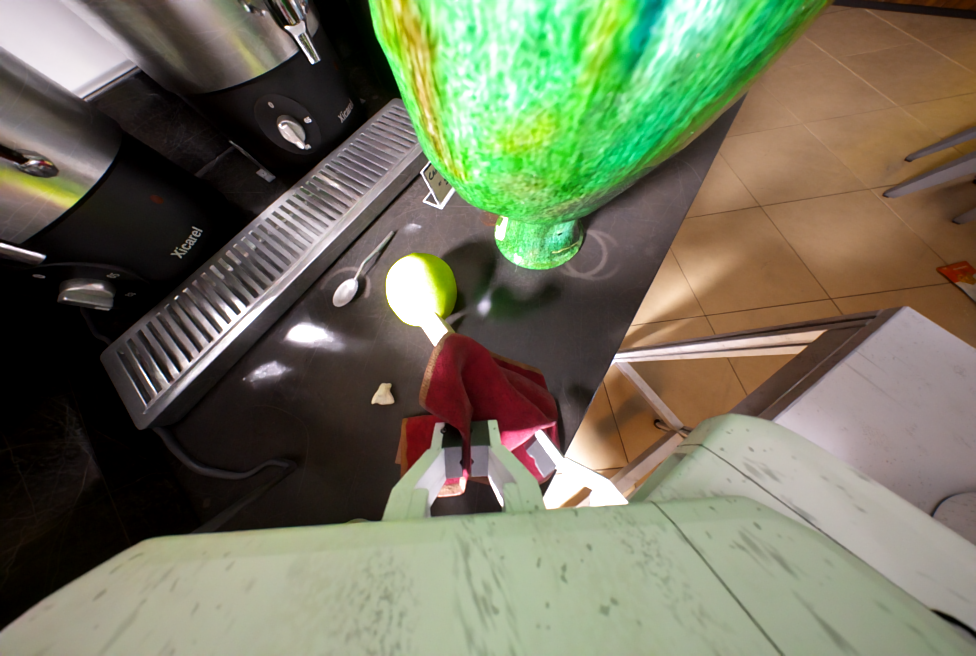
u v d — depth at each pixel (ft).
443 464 0.300
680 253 3.767
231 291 0.748
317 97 0.854
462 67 0.209
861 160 4.020
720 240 3.772
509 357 0.654
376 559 0.167
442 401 0.327
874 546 0.200
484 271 0.764
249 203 1.021
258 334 0.746
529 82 0.209
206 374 0.677
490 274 0.757
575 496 2.785
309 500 0.580
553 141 0.263
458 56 0.203
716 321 3.327
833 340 0.922
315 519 0.564
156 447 0.663
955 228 3.427
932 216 3.530
